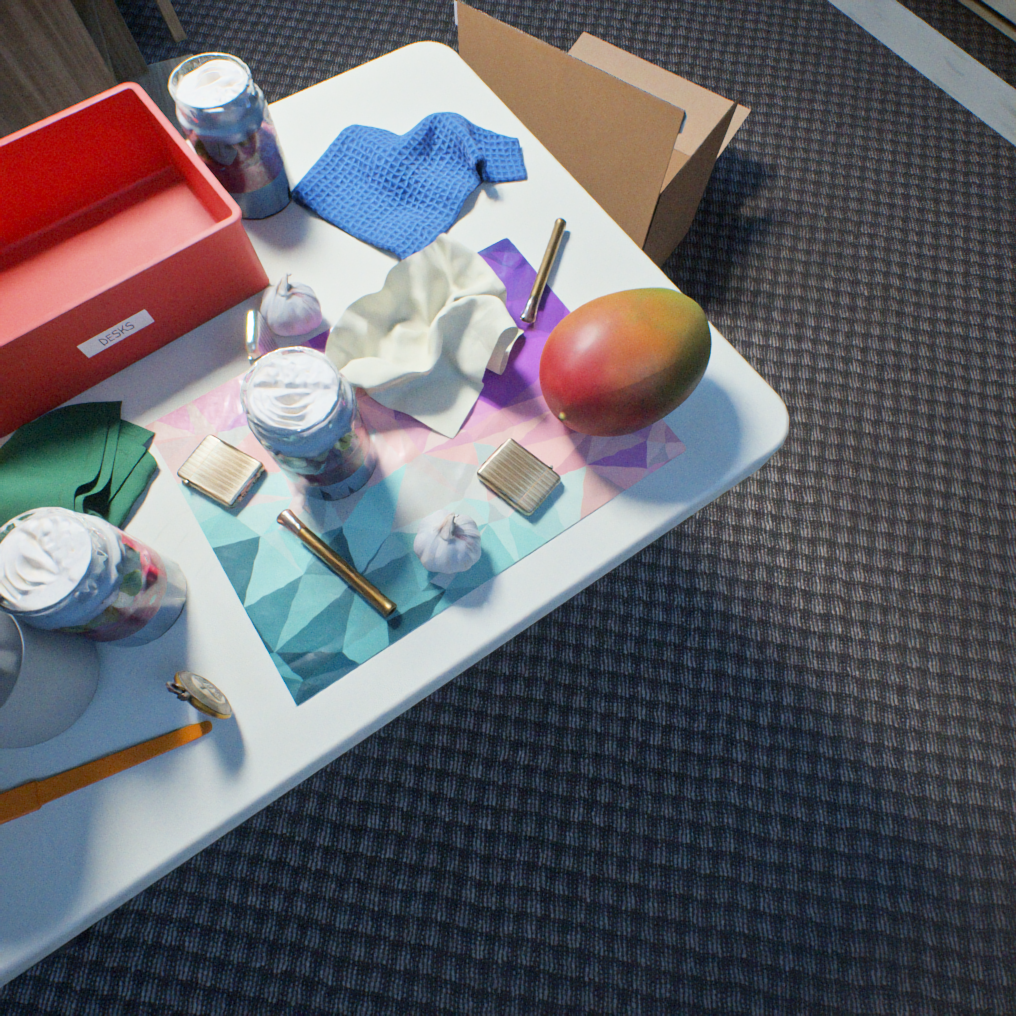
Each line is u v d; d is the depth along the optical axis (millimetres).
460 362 526
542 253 595
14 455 492
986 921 1043
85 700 430
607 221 610
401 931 1027
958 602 1234
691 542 1270
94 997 990
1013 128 1655
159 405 532
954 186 1620
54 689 398
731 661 1188
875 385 1406
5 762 432
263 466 505
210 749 437
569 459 519
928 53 1728
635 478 513
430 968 1010
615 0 1862
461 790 1103
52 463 497
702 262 1522
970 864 1073
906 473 1331
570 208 615
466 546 453
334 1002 992
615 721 1147
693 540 1272
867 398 1394
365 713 447
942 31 1831
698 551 1264
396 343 537
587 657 1187
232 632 466
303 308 527
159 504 501
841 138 1675
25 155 537
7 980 417
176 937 1020
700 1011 994
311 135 645
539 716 1148
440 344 510
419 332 545
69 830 418
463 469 514
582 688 1167
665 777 1115
